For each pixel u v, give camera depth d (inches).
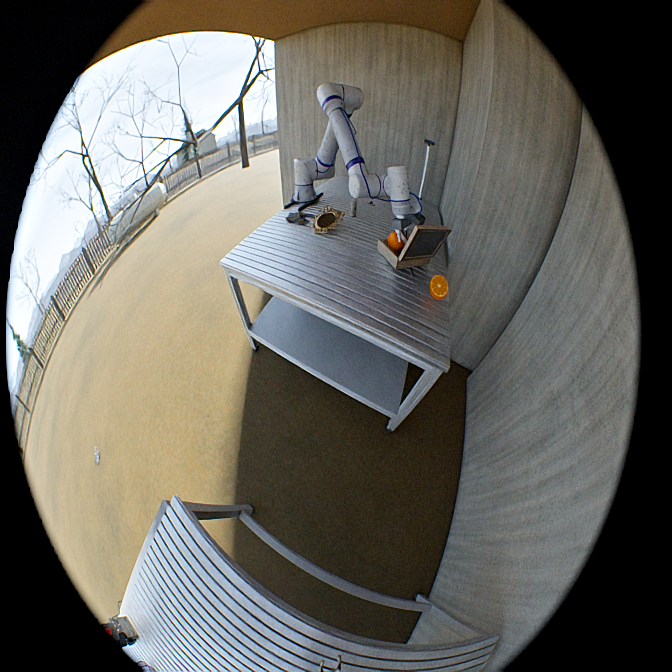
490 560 12.67
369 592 20.11
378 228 45.93
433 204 66.02
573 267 9.78
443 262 39.08
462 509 29.74
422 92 39.84
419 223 28.10
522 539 8.57
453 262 40.34
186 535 11.77
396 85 42.91
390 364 46.96
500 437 27.11
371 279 33.82
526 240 23.55
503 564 9.25
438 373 26.09
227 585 9.72
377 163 70.66
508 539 11.64
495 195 24.27
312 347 49.75
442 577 21.53
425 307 30.30
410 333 27.17
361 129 63.19
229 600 8.68
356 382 44.44
